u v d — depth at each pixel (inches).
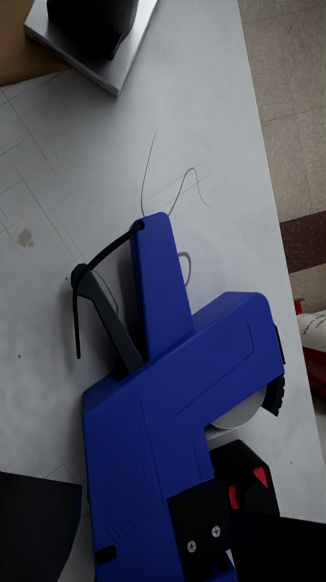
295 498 9.95
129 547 7.78
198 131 10.05
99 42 9.08
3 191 9.51
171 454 7.93
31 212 9.56
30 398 9.39
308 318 25.61
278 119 48.00
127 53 9.54
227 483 8.26
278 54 48.32
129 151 9.86
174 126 9.99
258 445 9.90
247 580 3.86
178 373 8.03
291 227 47.65
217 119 10.11
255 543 3.71
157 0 9.68
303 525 2.87
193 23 10.15
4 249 9.46
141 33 9.59
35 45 9.70
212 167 10.05
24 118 9.63
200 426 8.01
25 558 3.29
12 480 3.05
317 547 2.68
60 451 9.42
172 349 8.08
